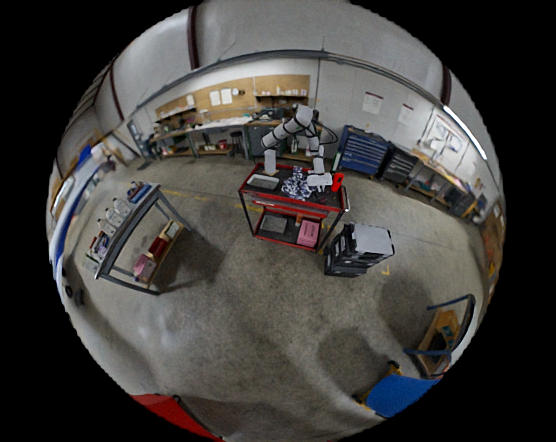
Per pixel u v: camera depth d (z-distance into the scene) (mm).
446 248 1360
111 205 2338
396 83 1063
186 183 2542
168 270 1391
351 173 2658
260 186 958
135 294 1098
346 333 975
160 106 2445
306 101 2088
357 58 1110
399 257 1432
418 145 1742
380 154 1972
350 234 927
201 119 2871
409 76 827
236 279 1385
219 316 1121
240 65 1626
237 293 1288
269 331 1049
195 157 3254
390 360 607
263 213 1782
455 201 1715
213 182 2487
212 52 1410
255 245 1650
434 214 1916
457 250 1257
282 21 728
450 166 1503
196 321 1056
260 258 1544
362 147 2046
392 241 1600
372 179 2562
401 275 1270
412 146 1873
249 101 2326
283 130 658
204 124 2597
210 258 1532
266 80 1869
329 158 3046
